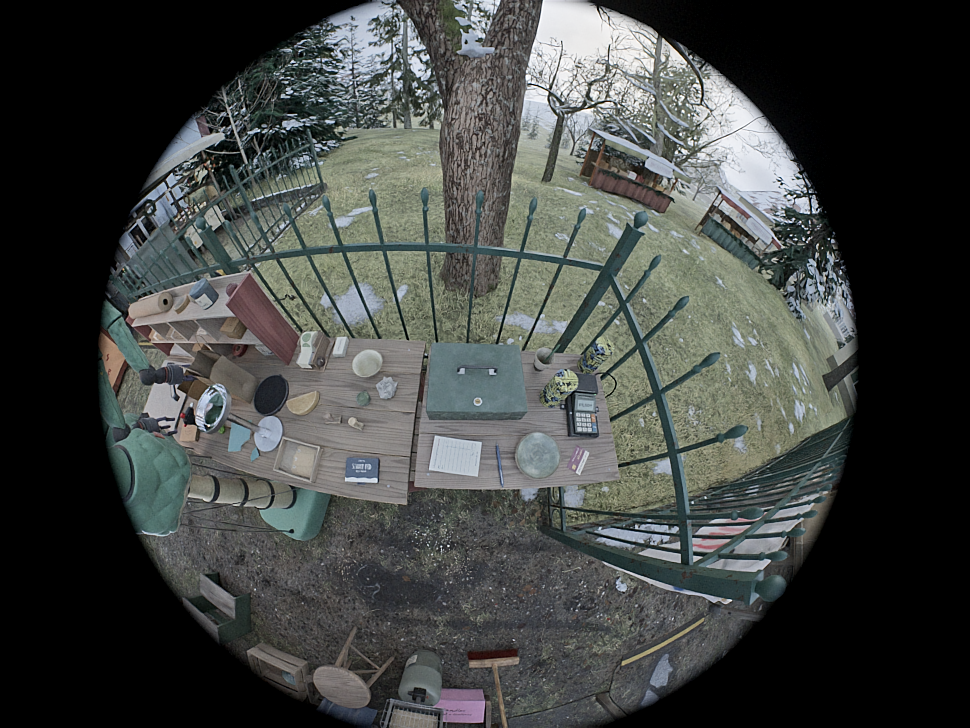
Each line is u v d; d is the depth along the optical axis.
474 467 0.650
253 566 0.896
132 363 0.274
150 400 0.571
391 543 1.195
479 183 1.356
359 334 1.931
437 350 0.741
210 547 0.838
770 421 1.849
